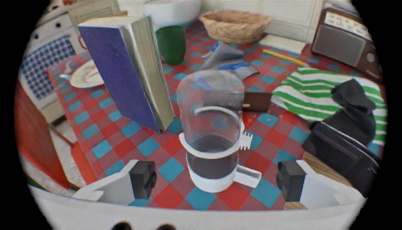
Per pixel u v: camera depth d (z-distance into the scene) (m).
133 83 0.218
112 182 0.078
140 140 0.278
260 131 0.274
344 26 0.355
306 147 0.232
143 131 0.292
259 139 0.262
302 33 0.538
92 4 1.159
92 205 0.052
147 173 0.092
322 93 0.313
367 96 0.300
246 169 0.203
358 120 0.248
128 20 0.178
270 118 0.293
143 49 0.195
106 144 0.276
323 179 0.072
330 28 0.385
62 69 0.529
